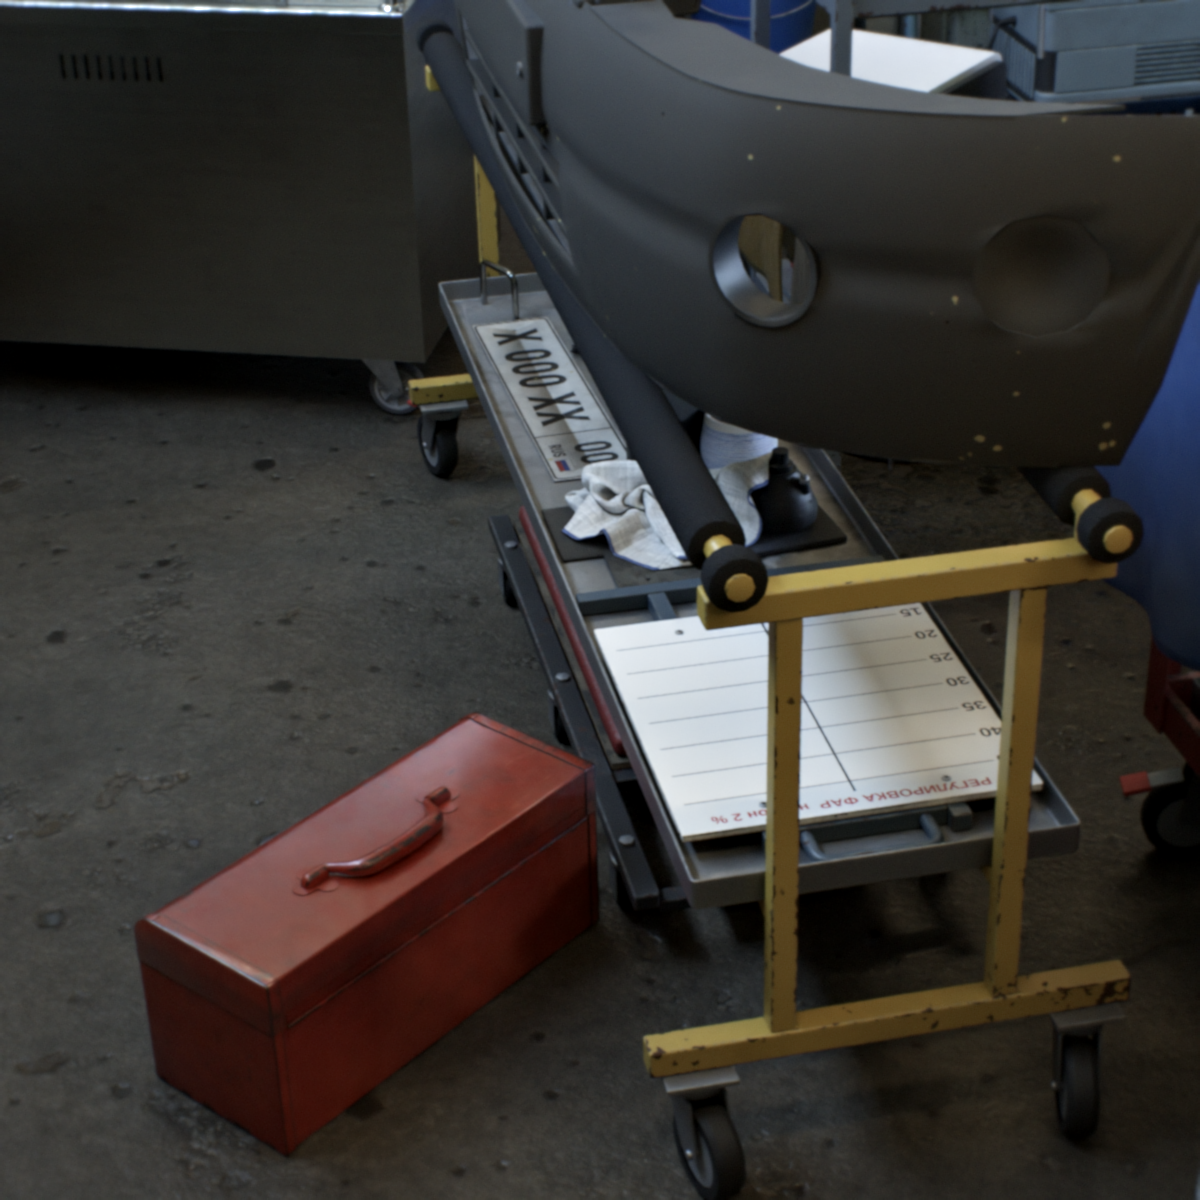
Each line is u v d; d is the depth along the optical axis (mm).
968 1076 2423
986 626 3216
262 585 3365
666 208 2083
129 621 3284
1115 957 2585
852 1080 2421
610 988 2560
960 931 2633
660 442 2132
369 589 3347
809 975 2571
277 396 3930
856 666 2498
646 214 2121
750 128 1977
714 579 1939
